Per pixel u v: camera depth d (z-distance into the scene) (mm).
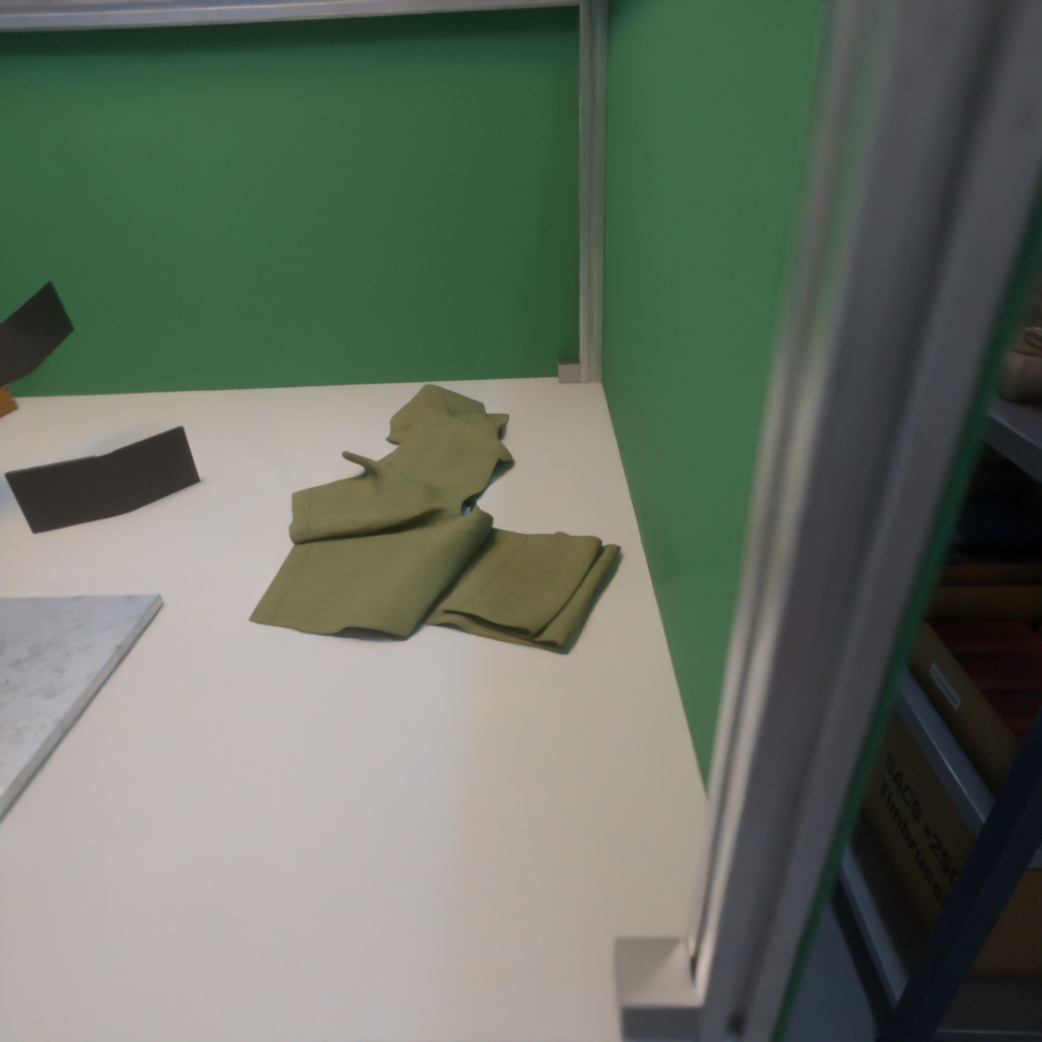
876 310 165
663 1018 355
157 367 1305
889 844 1123
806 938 310
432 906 436
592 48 1011
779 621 216
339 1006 388
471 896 440
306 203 1153
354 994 393
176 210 1161
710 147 434
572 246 1184
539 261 1197
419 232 1175
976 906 770
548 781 515
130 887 455
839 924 1161
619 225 927
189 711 592
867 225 155
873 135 147
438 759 537
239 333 1270
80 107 1086
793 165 295
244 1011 388
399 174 1129
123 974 408
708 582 476
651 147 653
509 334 1265
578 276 1210
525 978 397
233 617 704
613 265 1016
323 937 422
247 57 1048
